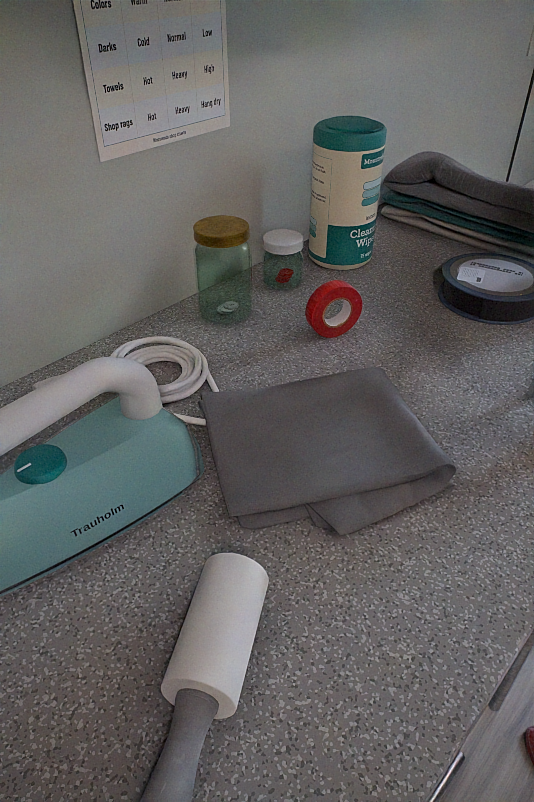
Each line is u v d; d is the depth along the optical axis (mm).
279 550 514
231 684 383
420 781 376
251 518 537
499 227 953
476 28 1160
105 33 623
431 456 564
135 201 743
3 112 584
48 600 477
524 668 1363
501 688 620
